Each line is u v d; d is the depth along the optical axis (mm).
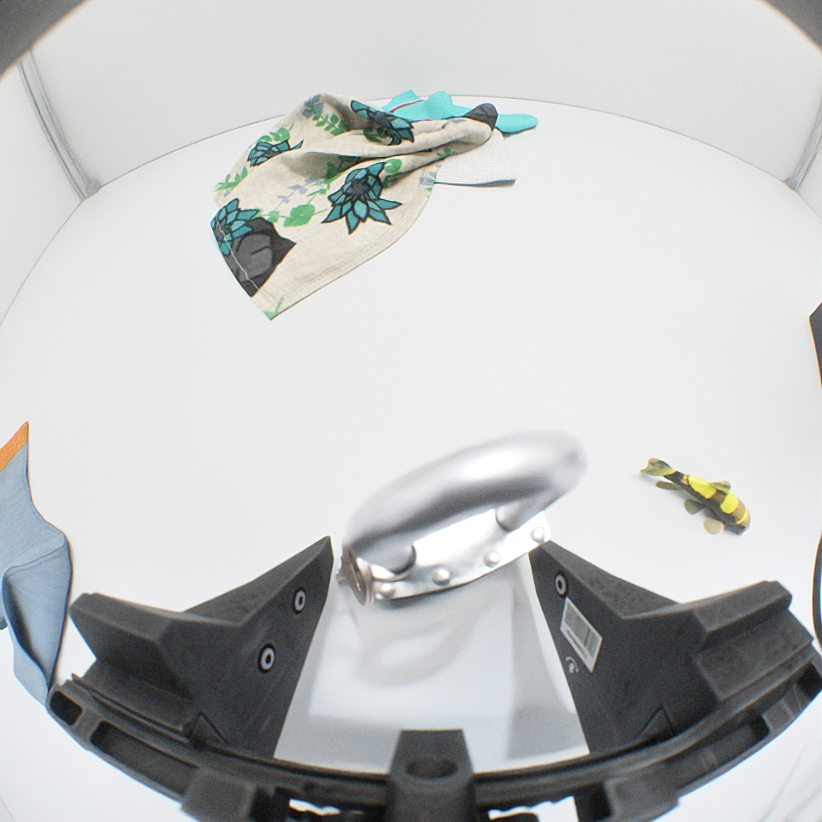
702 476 134
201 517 139
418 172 236
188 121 321
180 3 151
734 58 170
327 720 102
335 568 129
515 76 316
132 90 241
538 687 105
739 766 59
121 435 159
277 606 79
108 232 267
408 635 117
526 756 91
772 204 269
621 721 52
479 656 112
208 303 194
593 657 68
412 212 217
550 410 153
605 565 123
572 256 196
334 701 106
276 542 134
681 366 159
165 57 219
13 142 156
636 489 135
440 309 180
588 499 135
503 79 322
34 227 264
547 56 281
